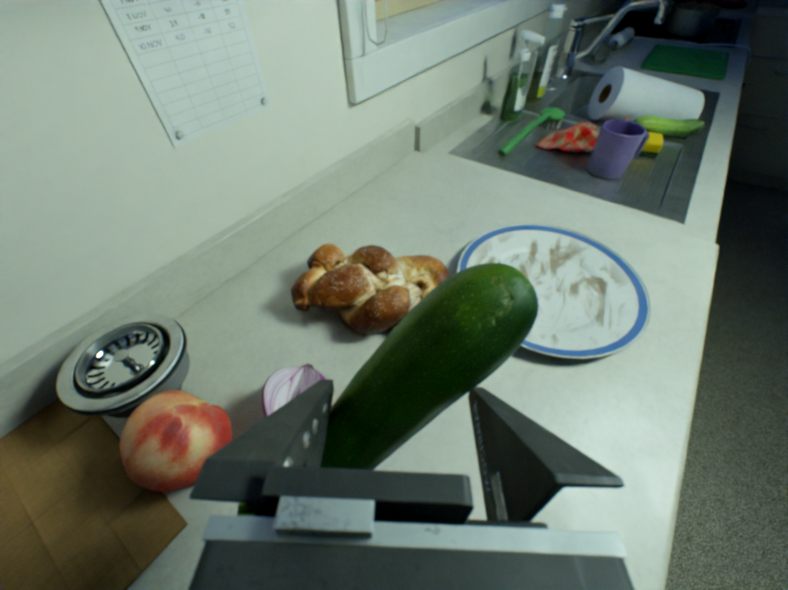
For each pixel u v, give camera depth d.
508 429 0.130
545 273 0.522
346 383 0.412
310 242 0.590
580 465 0.100
